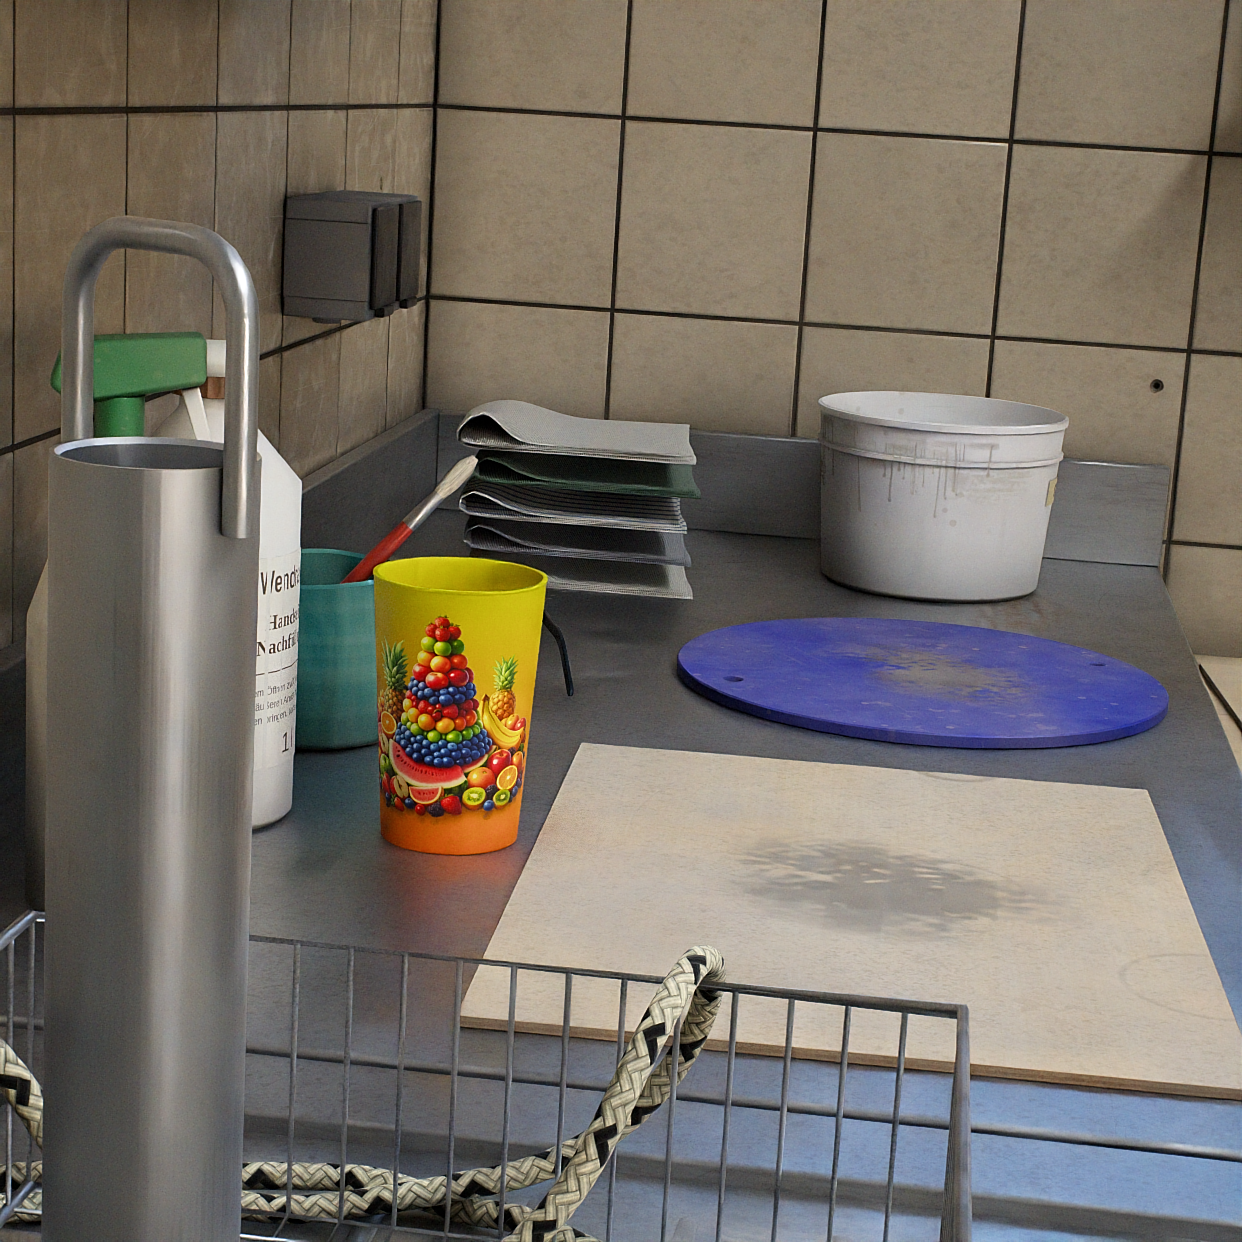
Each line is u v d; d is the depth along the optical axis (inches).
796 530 77.95
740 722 55.07
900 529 68.90
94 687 17.71
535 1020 36.54
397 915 41.27
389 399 74.64
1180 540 77.08
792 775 50.36
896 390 77.29
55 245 45.91
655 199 77.08
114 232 17.84
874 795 49.28
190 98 53.10
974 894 43.50
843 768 51.11
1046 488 69.91
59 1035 18.47
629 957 39.38
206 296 55.42
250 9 56.92
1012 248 75.92
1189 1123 34.76
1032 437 68.61
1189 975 40.12
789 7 75.34
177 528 17.47
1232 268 75.16
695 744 53.02
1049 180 75.36
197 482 17.46
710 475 77.96
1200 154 74.67
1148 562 76.67
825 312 77.10
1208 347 75.74
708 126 76.42
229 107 56.20
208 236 17.34
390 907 41.64
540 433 69.34
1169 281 75.50
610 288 77.85
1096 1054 36.54
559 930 40.43
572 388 78.66
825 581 71.44
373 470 70.34
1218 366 75.82
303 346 64.16
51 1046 18.58
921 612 67.95
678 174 76.83
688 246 77.24
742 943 40.33
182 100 52.58
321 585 49.98
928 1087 35.45
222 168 55.80
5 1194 29.94
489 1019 36.54
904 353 77.02
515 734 44.57
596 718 54.67
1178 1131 34.46
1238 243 74.99
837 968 39.45
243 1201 30.49
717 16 75.68
